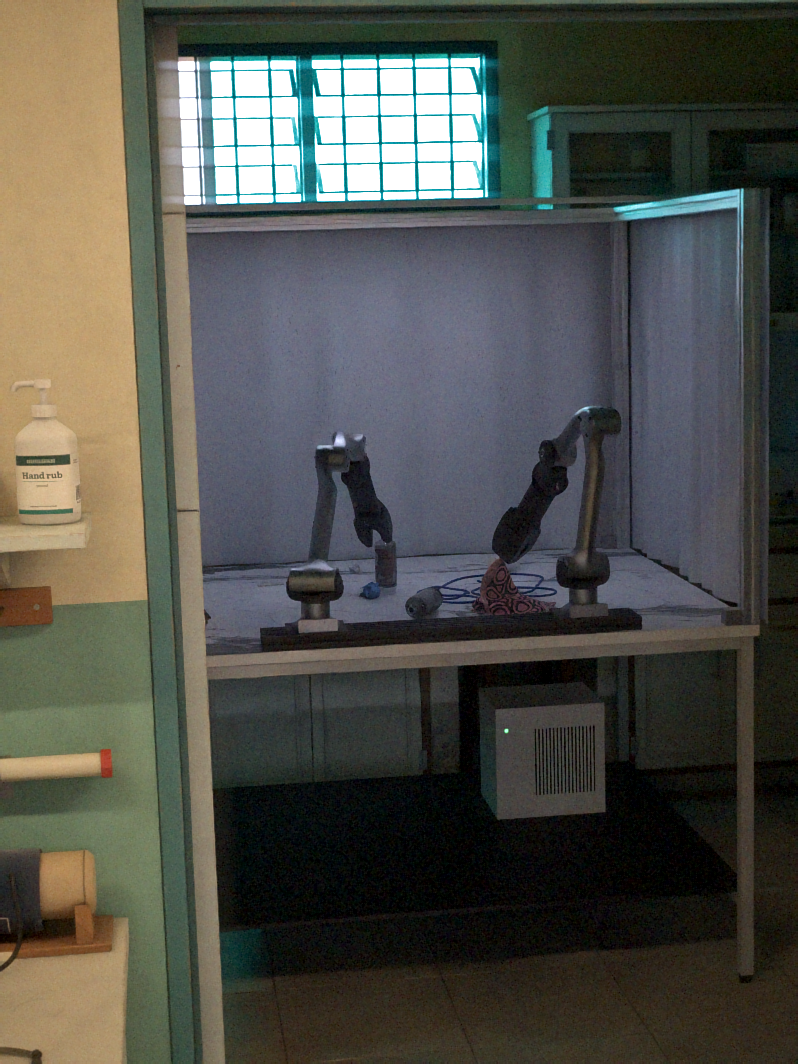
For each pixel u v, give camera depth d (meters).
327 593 3.887
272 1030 3.960
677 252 4.596
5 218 2.324
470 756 5.727
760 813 5.406
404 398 5.021
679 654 5.488
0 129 2.307
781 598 5.514
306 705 5.343
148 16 2.361
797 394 5.972
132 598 2.420
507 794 4.685
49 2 2.293
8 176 2.317
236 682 5.303
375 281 4.964
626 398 5.050
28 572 2.395
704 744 5.542
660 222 4.738
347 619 4.195
